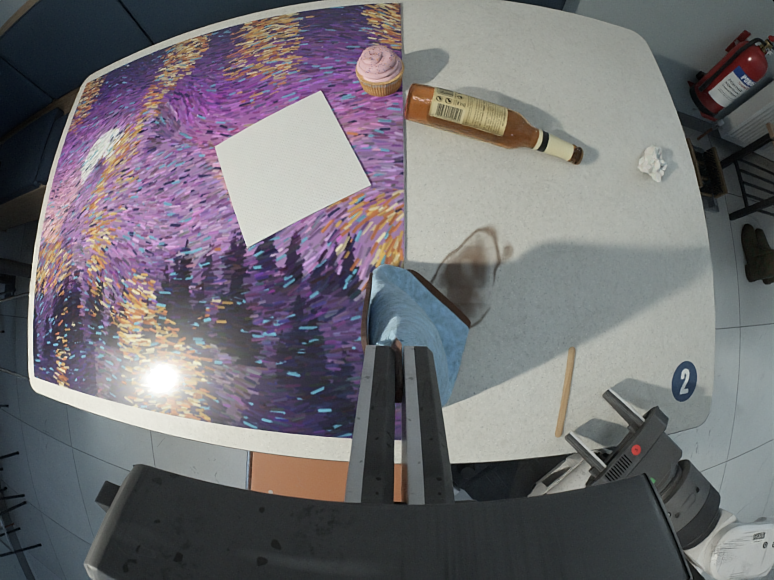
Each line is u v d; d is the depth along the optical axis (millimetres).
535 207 380
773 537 123
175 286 398
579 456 593
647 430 277
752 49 439
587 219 375
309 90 412
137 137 430
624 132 382
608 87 390
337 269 385
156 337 393
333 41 420
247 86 421
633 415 300
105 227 417
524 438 356
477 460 357
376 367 94
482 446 358
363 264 384
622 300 362
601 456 478
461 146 393
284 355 380
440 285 379
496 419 361
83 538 1105
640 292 361
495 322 371
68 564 1091
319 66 416
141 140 428
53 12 438
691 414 337
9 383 1229
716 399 988
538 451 353
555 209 379
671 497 223
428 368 94
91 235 419
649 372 350
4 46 429
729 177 1070
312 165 397
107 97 451
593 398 354
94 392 394
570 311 366
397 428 364
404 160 396
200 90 428
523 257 376
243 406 377
